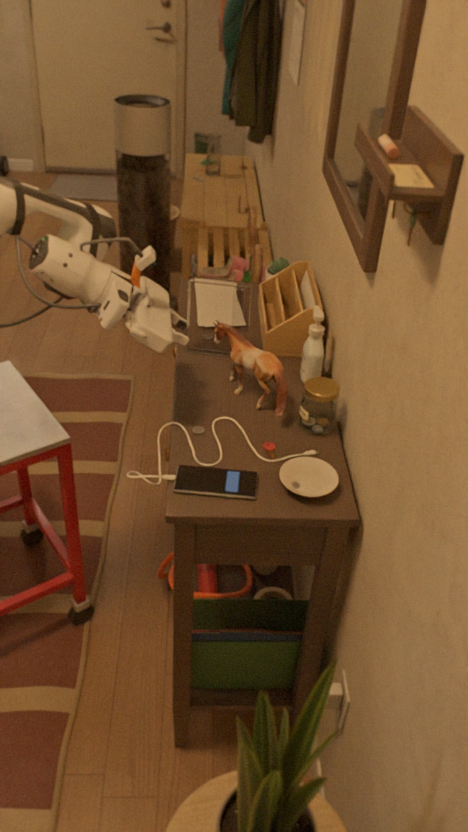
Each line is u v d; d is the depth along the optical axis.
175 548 1.315
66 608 2.036
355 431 1.375
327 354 1.688
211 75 4.746
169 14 4.522
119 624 2.011
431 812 0.898
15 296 3.551
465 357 0.827
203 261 2.821
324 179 1.794
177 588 1.381
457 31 0.882
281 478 1.304
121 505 2.397
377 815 1.145
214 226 3.236
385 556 1.141
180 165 5.073
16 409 1.692
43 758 1.685
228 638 1.563
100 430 2.708
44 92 4.768
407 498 1.033
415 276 1.025
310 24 2.103
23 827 1.560
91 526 2.301
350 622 1.373
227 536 1.310
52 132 4.920
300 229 2.192
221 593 1.907
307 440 1.440
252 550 1.333
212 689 1.676
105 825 1.580
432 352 0.942
